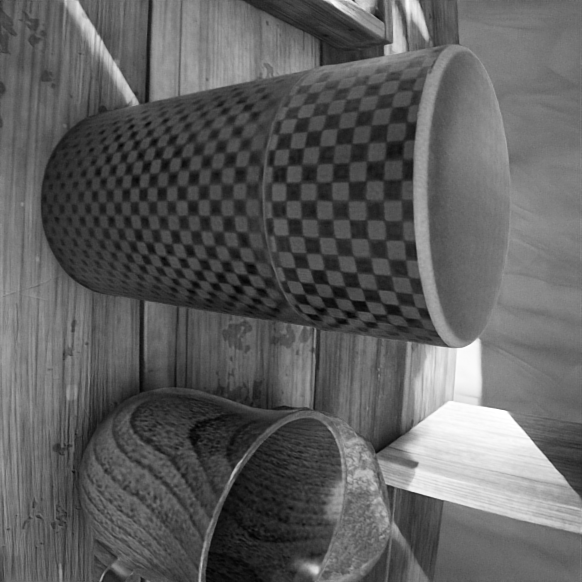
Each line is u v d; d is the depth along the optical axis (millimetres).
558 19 590
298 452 223
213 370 292
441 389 560
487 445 447
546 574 583
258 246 144
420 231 113
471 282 132
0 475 200
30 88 211
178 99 190
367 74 134
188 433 192
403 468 414
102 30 236
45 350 217
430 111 115
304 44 355
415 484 406
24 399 209
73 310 227
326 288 136
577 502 330
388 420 462
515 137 637
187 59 276
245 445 172
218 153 153
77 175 199
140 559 181
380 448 452
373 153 120
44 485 215
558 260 608
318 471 220
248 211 144
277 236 139
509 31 631
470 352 677
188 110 175
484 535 646
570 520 324
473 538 656
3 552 199
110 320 241
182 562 161
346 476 217
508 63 646
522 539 609
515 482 371
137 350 253
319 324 154
